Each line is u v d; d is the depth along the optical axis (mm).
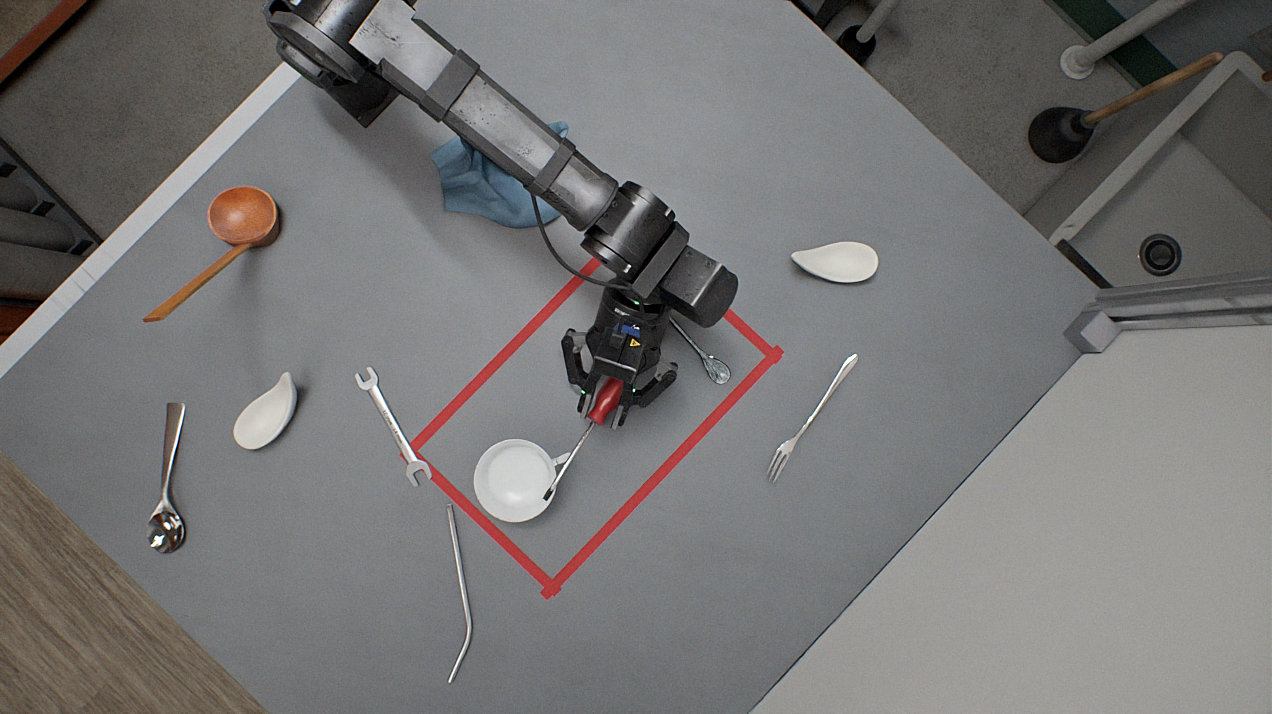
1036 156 1580
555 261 844
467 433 835
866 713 663
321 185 845
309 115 848
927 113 1582
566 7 855
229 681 1525
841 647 778
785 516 834
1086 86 1587
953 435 839
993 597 646
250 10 1580
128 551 828
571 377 727
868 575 832
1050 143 1534
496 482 813
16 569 1531
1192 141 1532
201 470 832
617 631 828
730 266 845
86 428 833
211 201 844
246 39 1578
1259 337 629
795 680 800
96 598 1530
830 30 1587
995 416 840
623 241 556
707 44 855
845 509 835
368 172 846
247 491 831
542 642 827
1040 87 1586
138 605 1530
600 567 831
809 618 830
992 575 670
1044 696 522
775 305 844
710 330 842
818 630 830
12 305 1373
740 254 846
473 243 844
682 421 838
